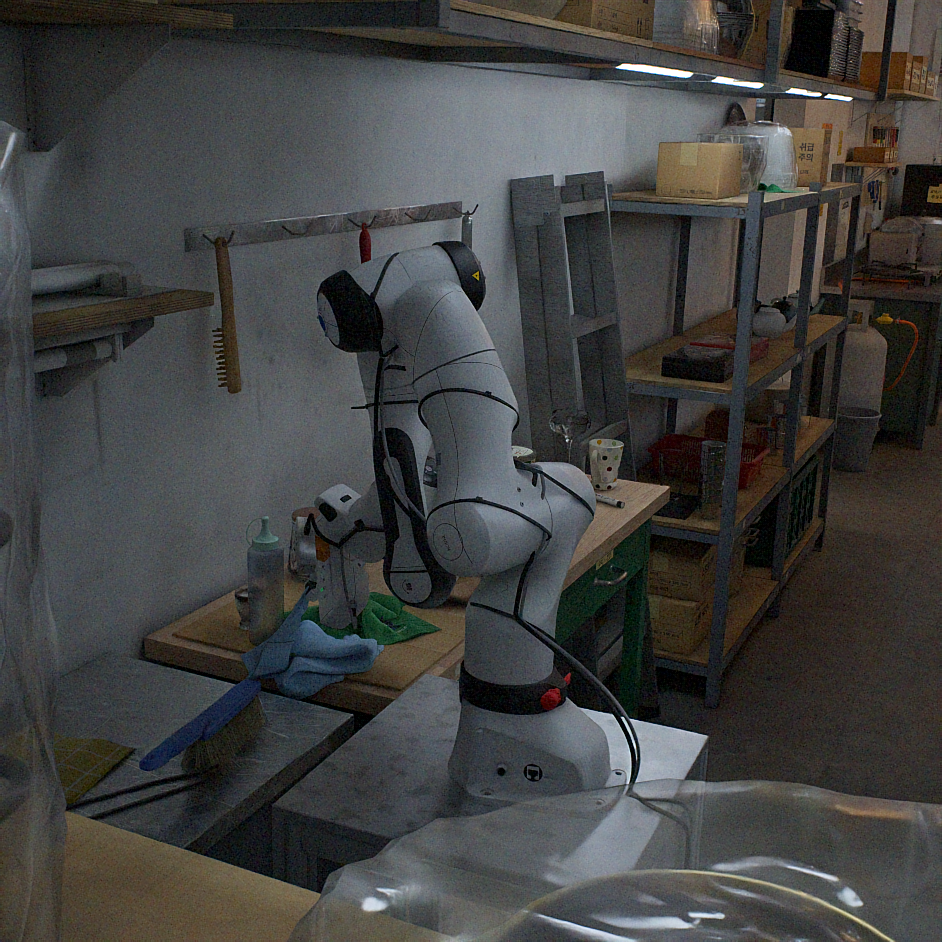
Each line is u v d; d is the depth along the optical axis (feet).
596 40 7.008
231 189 6.906
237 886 1.678
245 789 5.229
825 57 13.220
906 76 23.266
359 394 8.485
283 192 7.355
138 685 6.140
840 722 12.384
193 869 1.713
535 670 4.991
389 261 5.168
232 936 1.576
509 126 10.035
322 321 5.181
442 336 4.860
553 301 10.237
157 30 5.173
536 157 10.606
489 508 4.653
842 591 15.893
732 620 13.631
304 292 7.705
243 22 5.521
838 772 11.421
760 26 11.594
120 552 6.497
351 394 8.390
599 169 11.995
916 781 11.305
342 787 5.079
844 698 12.909
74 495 6.129
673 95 13.725
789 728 12.229
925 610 15.347
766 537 15.257
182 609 7.043
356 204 8.107
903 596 15.786
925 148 29.394
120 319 5.178
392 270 5.147
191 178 6.587
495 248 10.122
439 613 7.104
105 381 6.213
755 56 11.590
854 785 11.204
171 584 6.921
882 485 20.688
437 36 7.375
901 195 29.851
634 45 7.579
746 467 13.415
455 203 9.349
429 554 5.625
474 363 4.862
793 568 15.563
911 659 13.912
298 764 5.502
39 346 5.061
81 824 1.812
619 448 9.514
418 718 5.681
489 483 4.715
